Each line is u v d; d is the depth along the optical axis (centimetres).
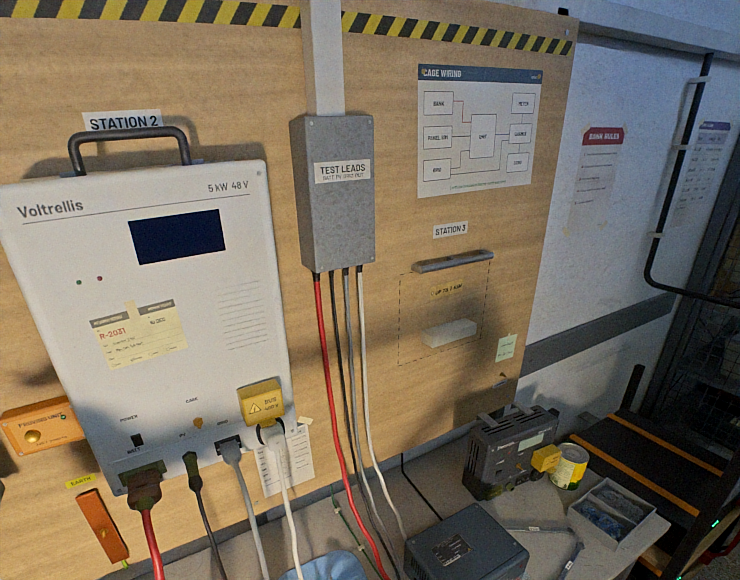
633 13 83.4
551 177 89.6
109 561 74.9
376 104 63.7
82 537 70.1
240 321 51.7
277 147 59.4
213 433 56.7
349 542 86.8
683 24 92.6
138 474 51.5
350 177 59.5
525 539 84.0
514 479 95.5
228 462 54.8
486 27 67.0
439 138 71.6
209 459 58.1
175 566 83.3
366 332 82.0
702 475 118.0
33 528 64.9
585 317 135.7
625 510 86.6
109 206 39.7
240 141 56.7
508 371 112.4
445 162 74.2
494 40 68.7
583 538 82.8
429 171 73.3
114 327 44.6
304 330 74.8
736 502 115.6
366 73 60.9
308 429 85.3
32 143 45.7
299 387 79.6
